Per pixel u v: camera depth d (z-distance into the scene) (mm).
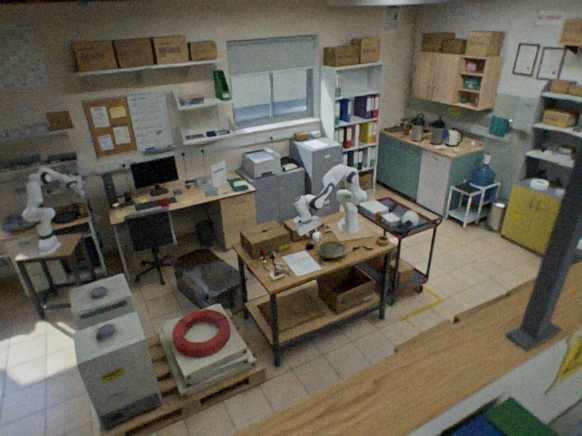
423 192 5574
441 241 4881
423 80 5422
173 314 3882
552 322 763
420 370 675
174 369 3030
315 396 638
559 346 785
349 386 652
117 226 4716
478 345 719
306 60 5141
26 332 3734
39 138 4039
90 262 4069
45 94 3911
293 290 3828
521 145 4741
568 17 3980
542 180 4407
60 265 4189
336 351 3397
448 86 5089
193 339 3128
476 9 4810
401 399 627
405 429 585
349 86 5499
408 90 6069
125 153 4493
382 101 5919
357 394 638
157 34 4159
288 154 5521
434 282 4178
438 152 5103
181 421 2870
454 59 4912
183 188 4724
